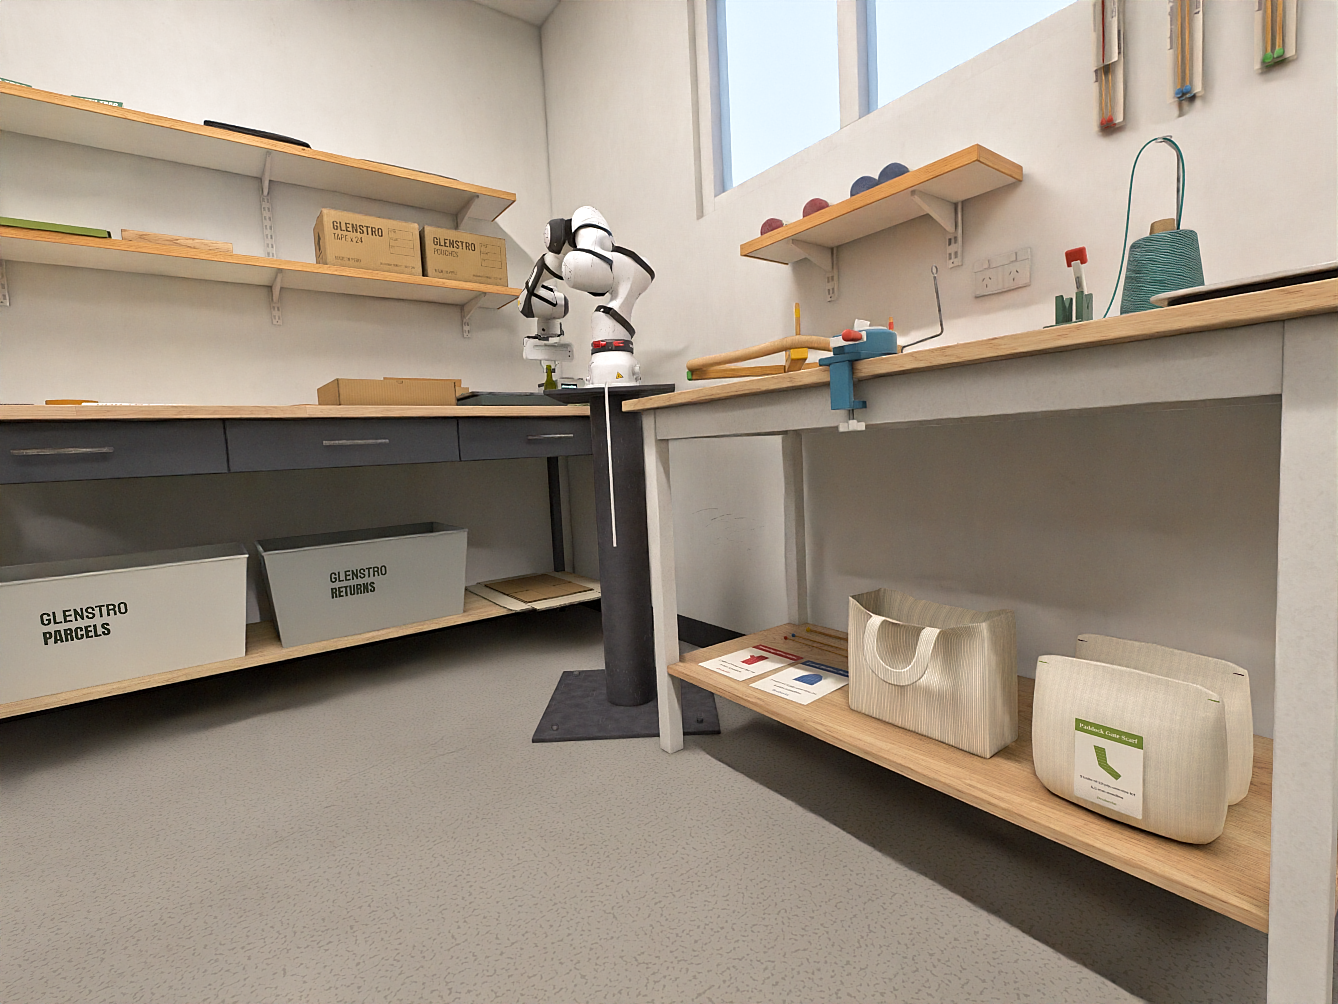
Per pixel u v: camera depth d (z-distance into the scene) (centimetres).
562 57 270.4
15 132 185.7
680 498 229.2
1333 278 53.7
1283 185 97.2
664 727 149.3
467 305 262.1
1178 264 90.1
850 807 123.1
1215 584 108.0
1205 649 109.9
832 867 106.0
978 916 93.7
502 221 276.4
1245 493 103.9
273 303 224.8
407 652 238.2
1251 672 105.2
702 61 204.4
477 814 127.1
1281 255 98.1
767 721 163.3
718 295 203.4
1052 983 81.7
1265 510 102.1
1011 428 133.1
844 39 161.1
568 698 182.2
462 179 265.2
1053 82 121.3
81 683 159.4
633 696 174.1
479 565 275.0
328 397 189.0
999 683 99.0
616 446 168.7
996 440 135.9
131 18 200.4
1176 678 85.0
